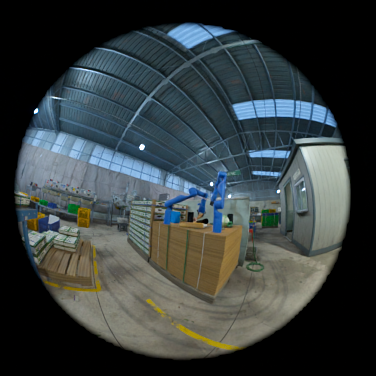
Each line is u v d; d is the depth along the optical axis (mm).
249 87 1667
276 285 442
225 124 4082
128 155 5600
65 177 2533
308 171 848
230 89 2131
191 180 10294
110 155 4729
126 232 3002
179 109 3330
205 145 5622
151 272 1091
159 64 1307
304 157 909
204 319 324
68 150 2586
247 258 1469
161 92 2472
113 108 2557
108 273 747
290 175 1904
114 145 4479
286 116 1794
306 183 989
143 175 6492
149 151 5731
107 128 3415
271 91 1259
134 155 5878
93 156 3868
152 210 1580
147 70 1455
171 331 191
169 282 917
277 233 2928
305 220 975
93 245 1288
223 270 697
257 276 808
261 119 2874
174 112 3472
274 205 8219
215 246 750
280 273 619
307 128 1285
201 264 781
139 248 1699
